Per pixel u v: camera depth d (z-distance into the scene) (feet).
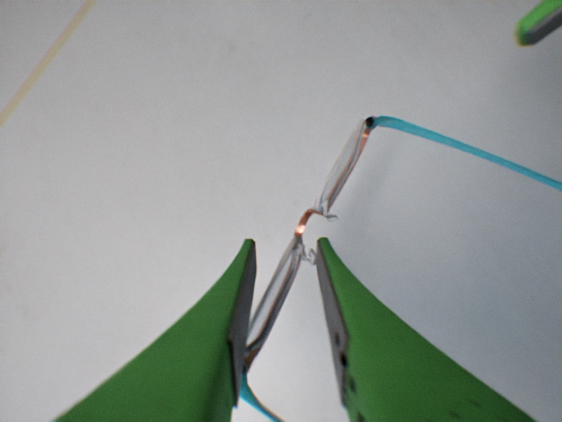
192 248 0.933
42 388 0.901
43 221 1.034
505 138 0.870
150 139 1.047
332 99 0.980
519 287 0.779
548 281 0.772
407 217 0.860
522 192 0.830
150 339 0.887
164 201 0.984
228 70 1.065
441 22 0.986
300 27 1.062
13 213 1.059
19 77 1.203
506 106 0.891
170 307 0.901
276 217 0.916
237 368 0.273
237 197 0.950
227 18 1.118
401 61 0.975
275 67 1.039
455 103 0.916
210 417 0.192
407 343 0.236
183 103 1.061
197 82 1.072
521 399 0.724
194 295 0.898
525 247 0.798
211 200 0.960
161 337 0.250
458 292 0.797
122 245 0.970
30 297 0.975
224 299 0.301
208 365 0.220
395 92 0.953
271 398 0.804
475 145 0.878
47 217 1.035
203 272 0.910
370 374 0.209
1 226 1.054
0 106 1.182
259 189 0.945
